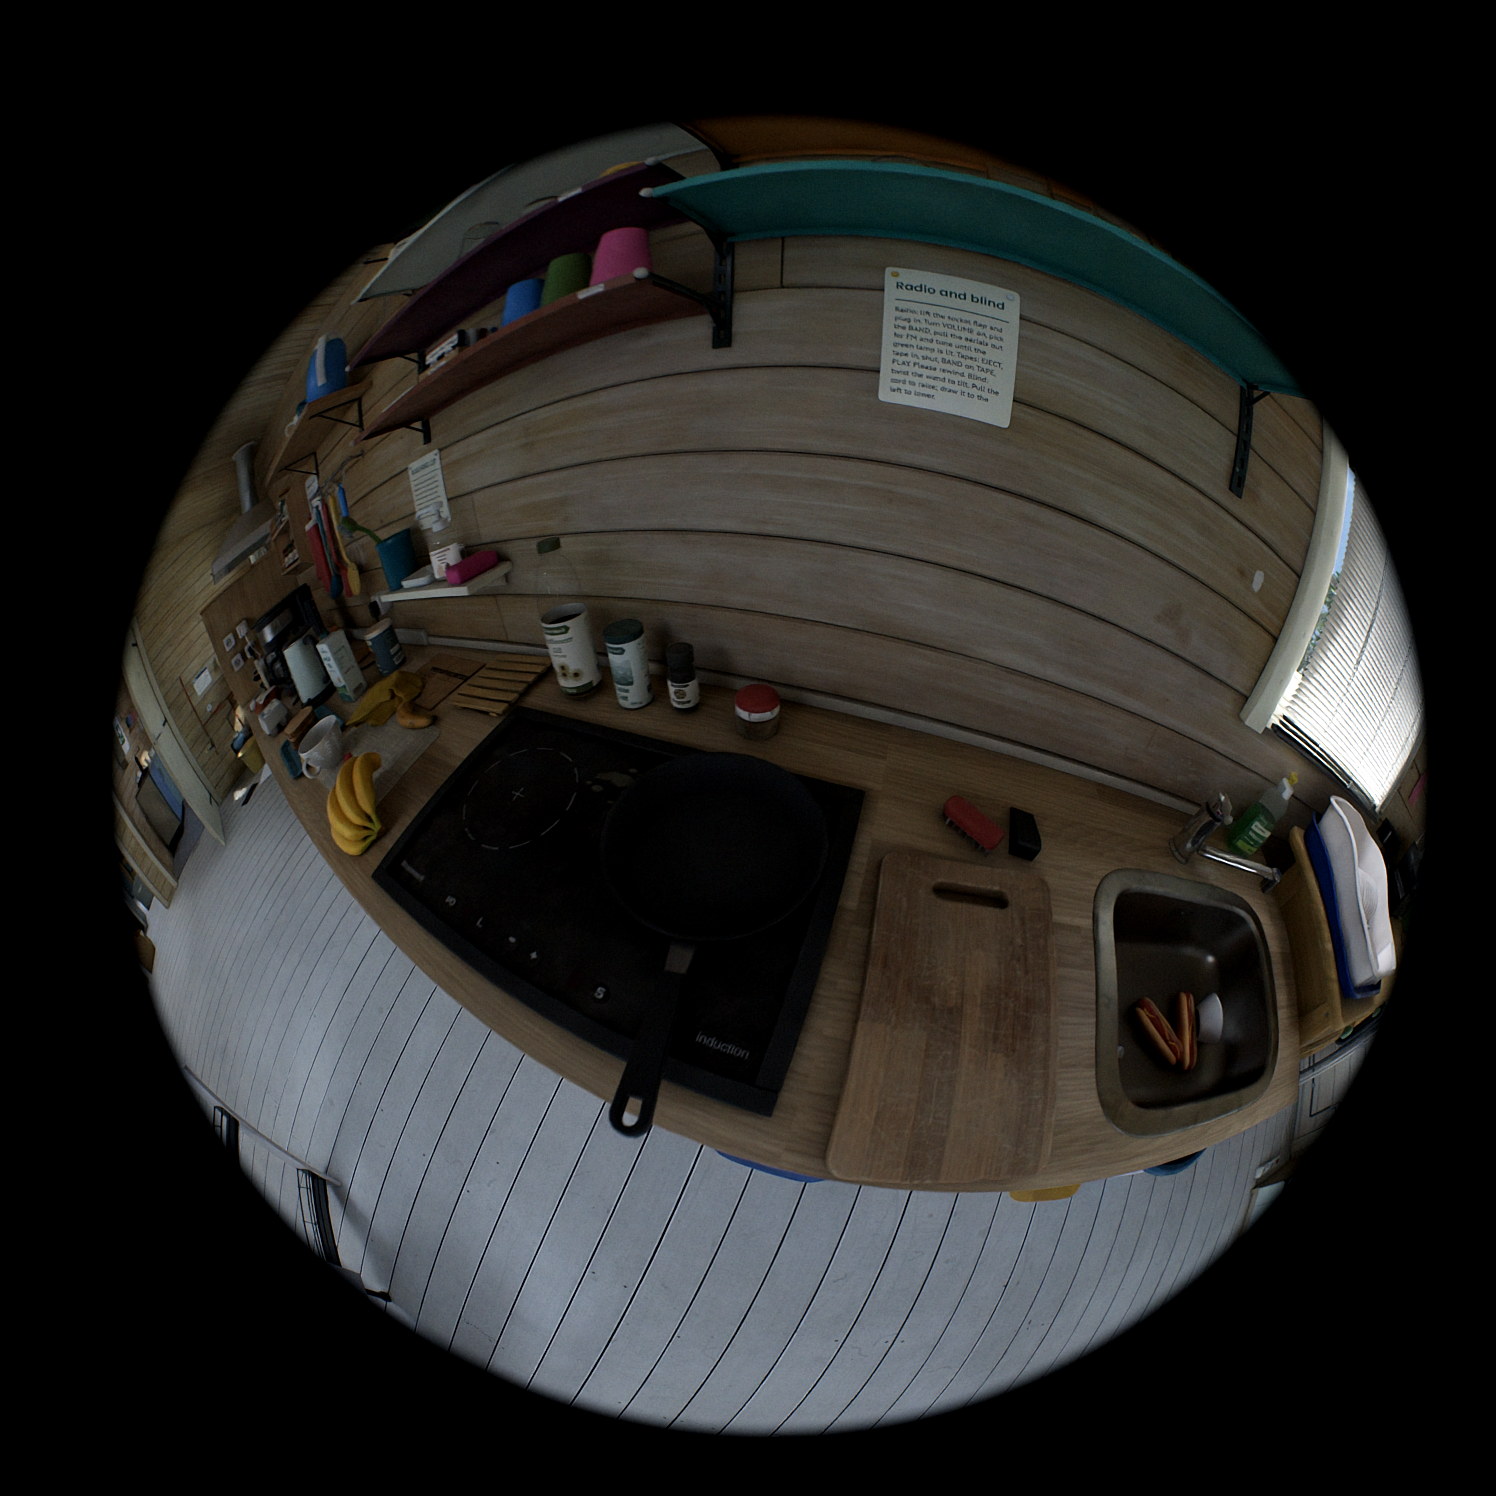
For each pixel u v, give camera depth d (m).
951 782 0.547
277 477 0.344
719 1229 0.573
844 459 0.392
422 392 0.265
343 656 0.622
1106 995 0.319
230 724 1.265
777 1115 0.275
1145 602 0.354
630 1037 0.309
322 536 0.587
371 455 0.460
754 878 0.433
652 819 0.483
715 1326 0.327
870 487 0.407
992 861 0.457
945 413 0.312
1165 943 0.453
